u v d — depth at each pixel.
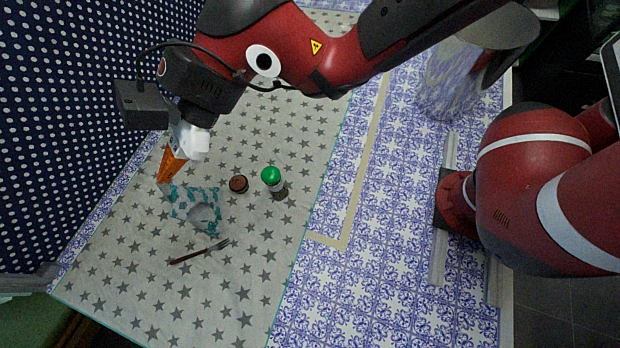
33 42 0.584
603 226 0.191
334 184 0.781
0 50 0.538
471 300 0.605
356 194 0.758
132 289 0.698
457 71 0.658
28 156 0.631
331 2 1.224
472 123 0.829
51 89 0.639
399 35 0.241
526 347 1.168
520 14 0.641
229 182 0.779
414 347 0.575
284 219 0.745
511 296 0.602
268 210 0.763
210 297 0.668
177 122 0.330
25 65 0.581
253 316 0.637
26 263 0.689
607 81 0.341
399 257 0.665
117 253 0.751
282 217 0.748
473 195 0.570
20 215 0.648
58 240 0.752
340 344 0.592
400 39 0.247
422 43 0.243
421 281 0.634
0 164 0.586
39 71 0.607
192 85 0.285
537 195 0.262
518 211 0.284
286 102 0.956
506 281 0.618
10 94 0.570
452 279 0.629
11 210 0.628
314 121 0.900
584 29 1.340
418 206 0.722
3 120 0.571
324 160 0.823
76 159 0.739
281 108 0.945
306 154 0.840
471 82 0.667
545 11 1.530
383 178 0.773
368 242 0.691
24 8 0.555
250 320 0.633
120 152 0.867
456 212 0.645
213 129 0.932
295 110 0.933
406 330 0.591
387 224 0.708
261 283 0.670
